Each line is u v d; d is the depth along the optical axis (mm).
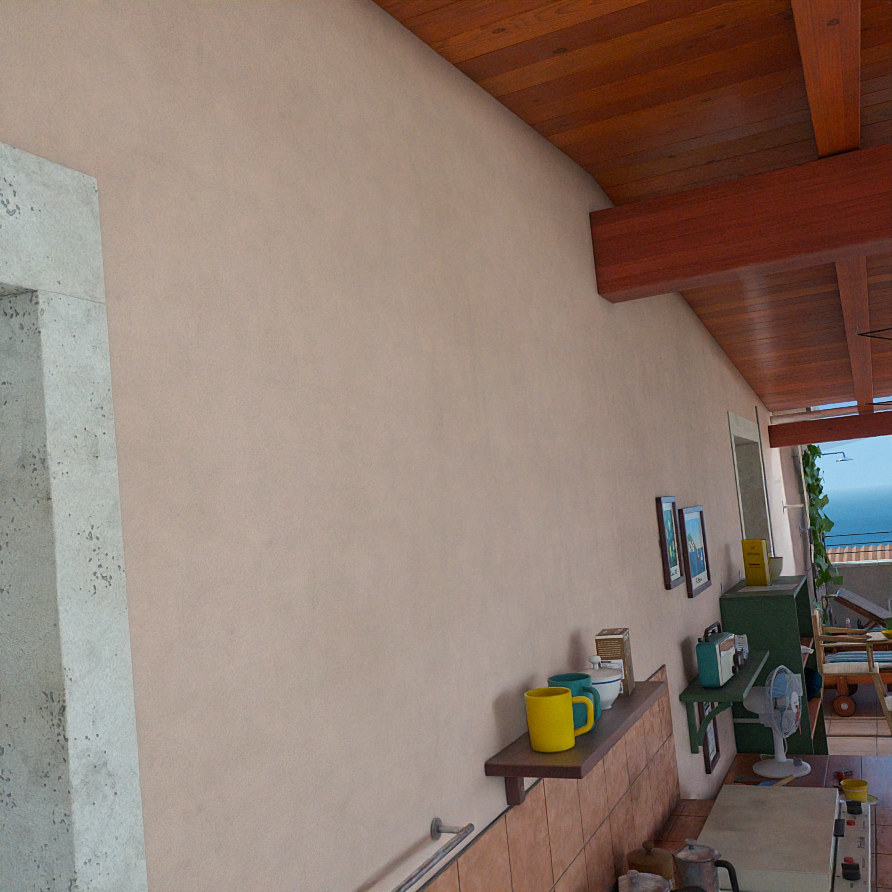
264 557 1050
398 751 1275
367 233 1372
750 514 5934
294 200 1198
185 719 903
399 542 1349
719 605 3851
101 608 813
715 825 2326
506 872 1535
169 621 899
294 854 1035
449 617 1473
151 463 902
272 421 1095
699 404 3994
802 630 4442
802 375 5690
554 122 2183
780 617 3750
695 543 3466
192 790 901
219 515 986
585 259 2516
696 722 3139
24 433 794
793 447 8787
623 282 2562
